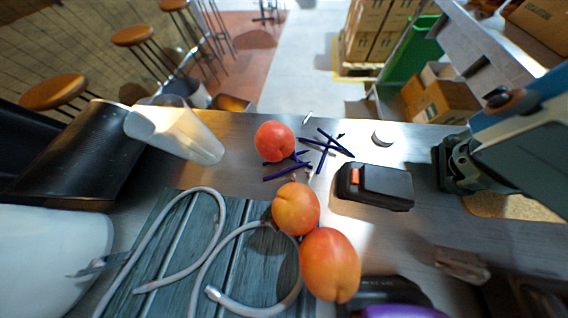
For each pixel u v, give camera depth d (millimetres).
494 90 179
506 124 155
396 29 1332
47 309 165
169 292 193
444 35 756
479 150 162
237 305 177
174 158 297
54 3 931
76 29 1027
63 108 1007
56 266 168
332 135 301
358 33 1401
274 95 1677
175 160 294
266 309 175
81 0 1036
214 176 272
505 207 215
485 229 206
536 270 182
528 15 474
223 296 181
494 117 165
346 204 234
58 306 173
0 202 358
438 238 204
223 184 263
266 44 2269
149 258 213
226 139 313
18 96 848
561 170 126
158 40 1572
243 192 254
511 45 448
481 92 566
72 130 215
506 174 151
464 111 791
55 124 430
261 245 213
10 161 362
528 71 391
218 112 354
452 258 176
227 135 318
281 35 2385
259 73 1905
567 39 399
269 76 1860
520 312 142
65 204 263
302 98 1624
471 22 548
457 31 689
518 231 203
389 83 1365
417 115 1026
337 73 1805
